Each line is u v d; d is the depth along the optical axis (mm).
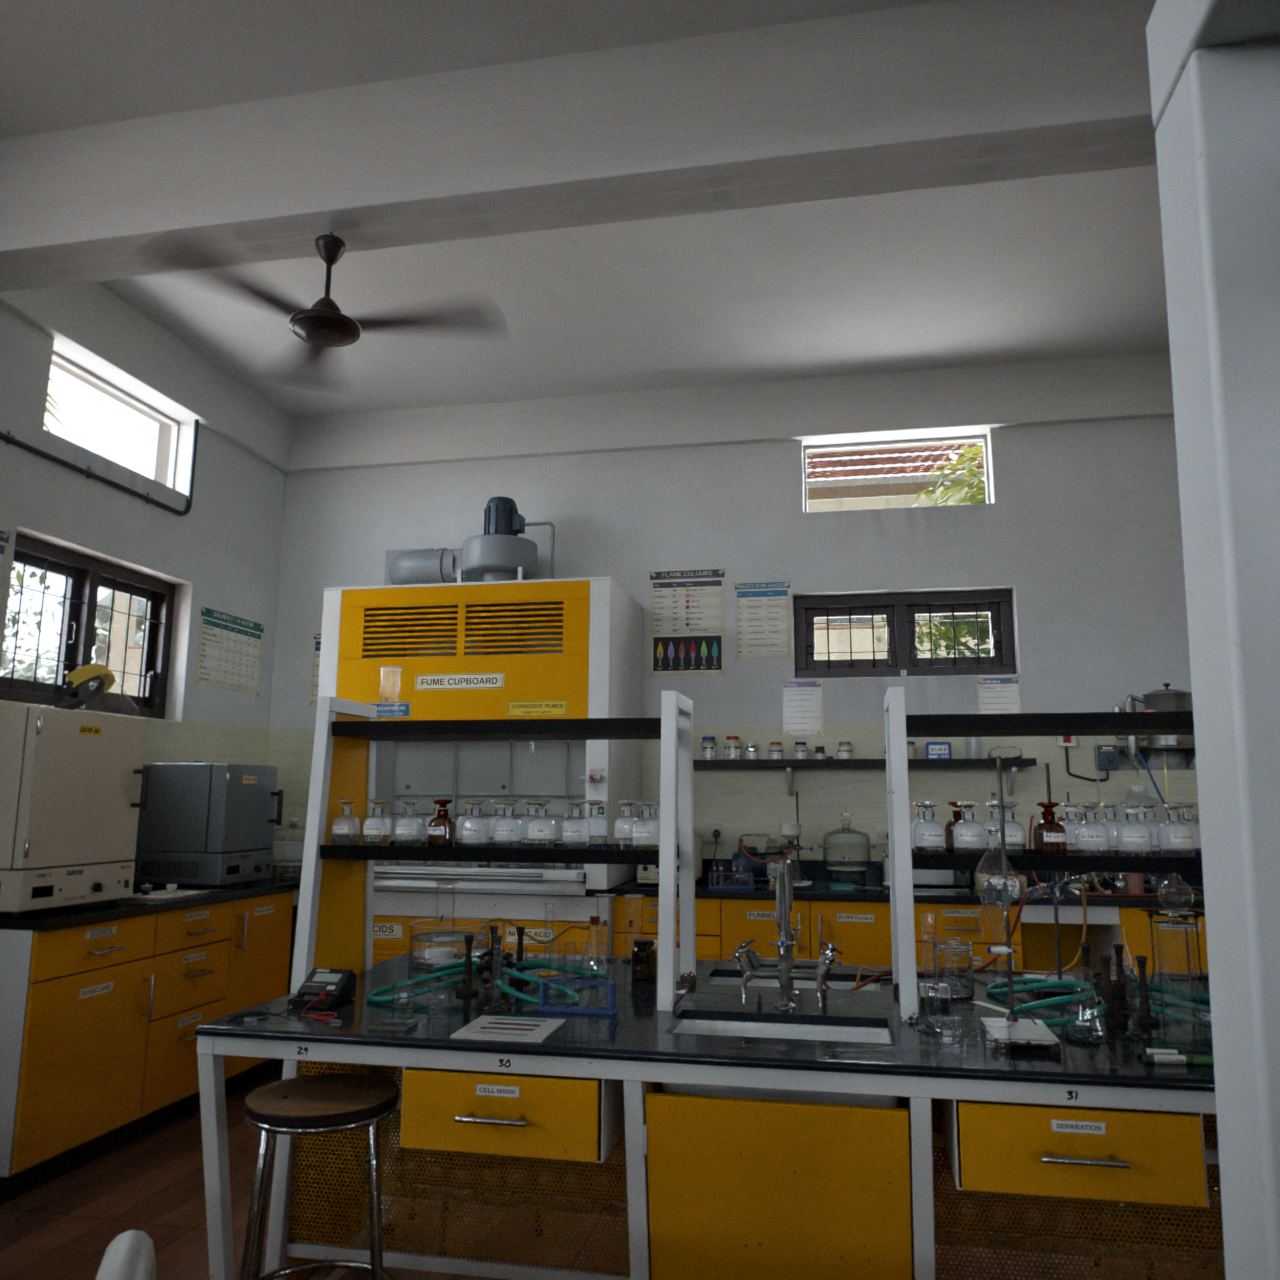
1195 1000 2508
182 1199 3246
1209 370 304
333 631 5011
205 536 5330
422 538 5880
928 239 4139
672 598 5522
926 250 4222
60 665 4531
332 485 6056
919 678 5193
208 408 5297
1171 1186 1778
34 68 3173
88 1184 3363
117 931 3640
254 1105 2111
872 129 2877
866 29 2933
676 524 5589
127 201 3363
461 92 3173
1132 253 4233
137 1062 3721
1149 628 5013
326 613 5035
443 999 2494
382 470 6006
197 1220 3086
